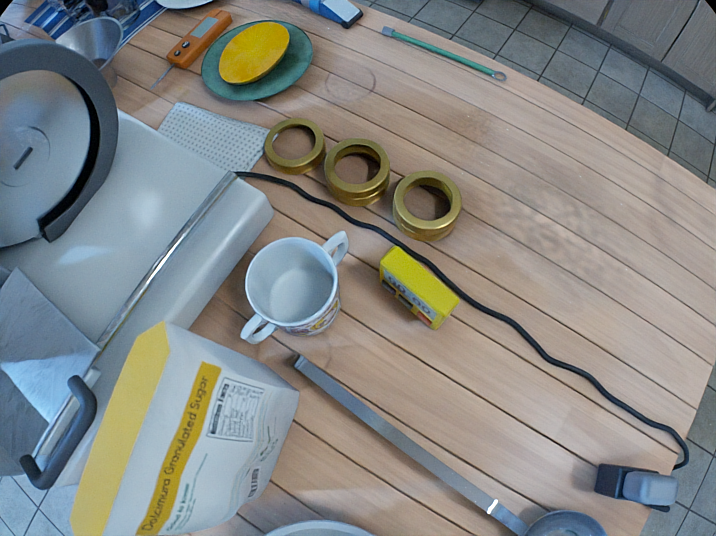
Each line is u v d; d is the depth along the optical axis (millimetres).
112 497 188
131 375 207
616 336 413
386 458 389
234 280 448
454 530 365
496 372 409
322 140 477
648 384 396
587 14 1543
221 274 414
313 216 466
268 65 499
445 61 529
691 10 1195
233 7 580
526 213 458
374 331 428
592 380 396
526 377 406
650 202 458
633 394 394
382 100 511
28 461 298
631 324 416
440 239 453
